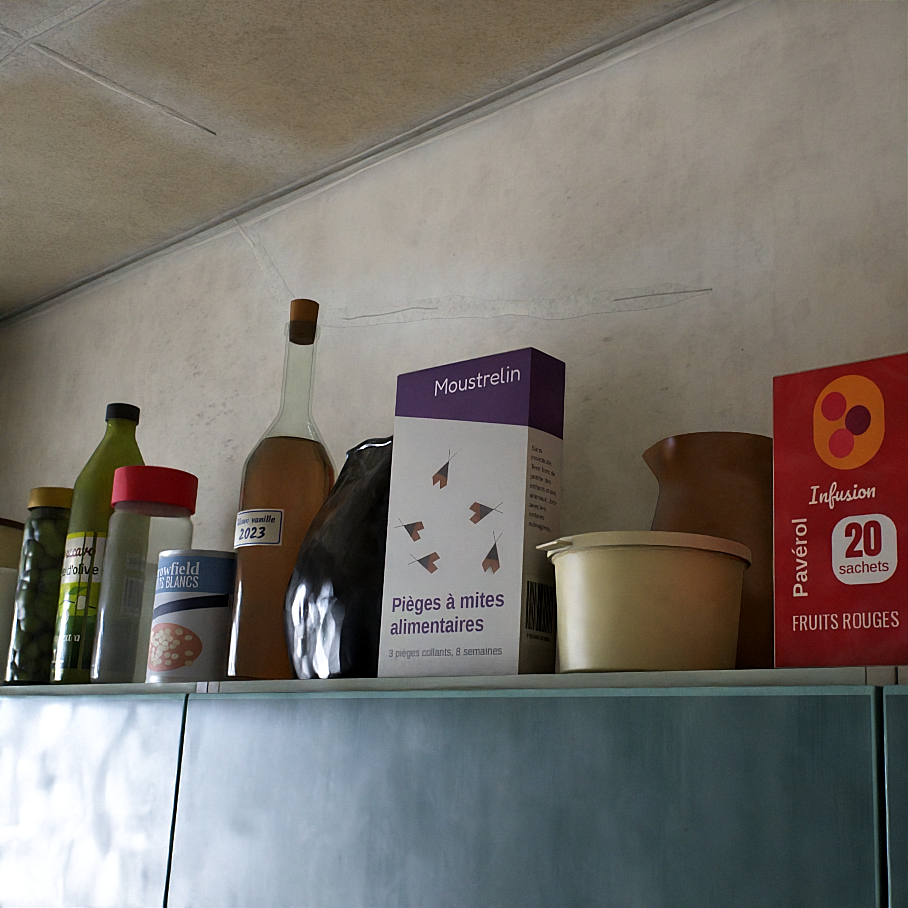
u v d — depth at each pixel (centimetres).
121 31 137.8
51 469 206.9
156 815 104.8
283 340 168.0
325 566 100.1
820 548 69.8
